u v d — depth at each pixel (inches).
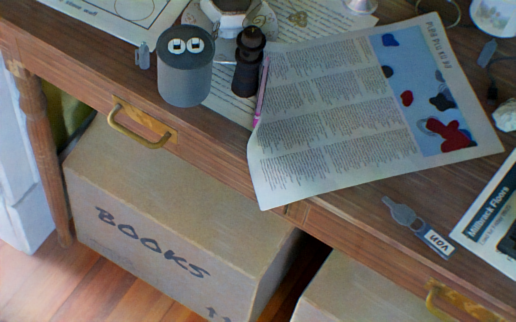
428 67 39.46
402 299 49.57
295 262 66.32
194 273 57.78
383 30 40.51
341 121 37.79
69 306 64.11
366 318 49.33
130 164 55.65
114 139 56.33
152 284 64.68
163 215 54.30
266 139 37.18
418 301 49.45
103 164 55.87
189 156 41.18
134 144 56.05
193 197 54.44
